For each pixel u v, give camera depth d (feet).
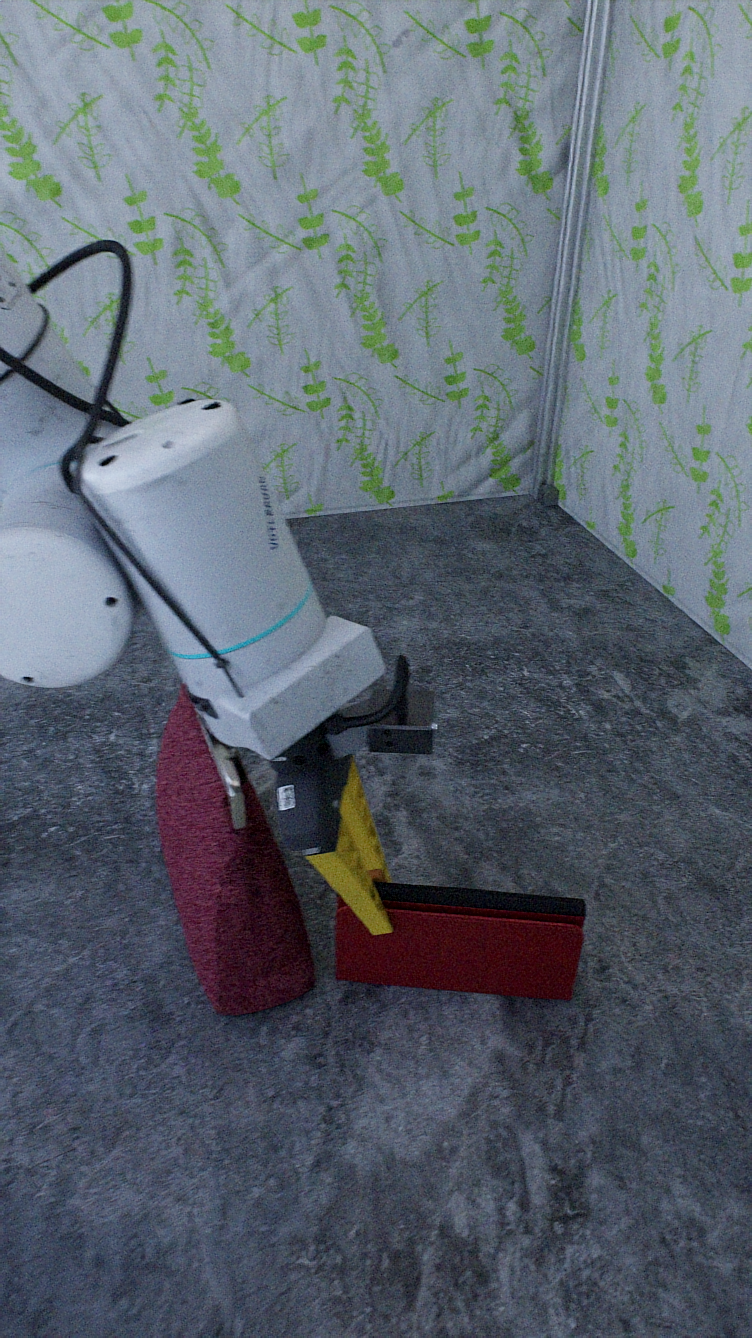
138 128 3.815
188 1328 1.735
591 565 4.526
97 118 3.756
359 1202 1.935
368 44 3.890
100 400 1.668
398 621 4.026
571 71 4.173
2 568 1.590
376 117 4.046
